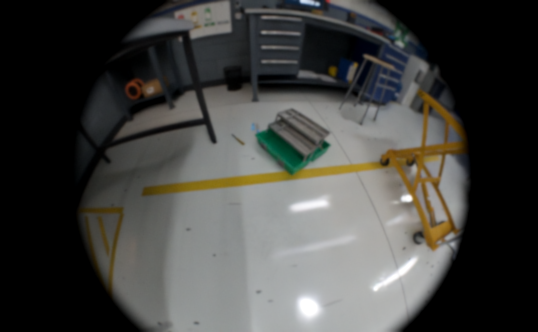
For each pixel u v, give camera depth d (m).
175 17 0.885
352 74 1.474
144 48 0.406
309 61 1.683
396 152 0.812
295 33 0.916
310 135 0.801
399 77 1.305
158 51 1.162
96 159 0.894
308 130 0.874
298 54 1.107
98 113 0.856
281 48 1.025
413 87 1.601
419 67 1.267
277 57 1.117
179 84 1.552
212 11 0.967
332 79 1.578
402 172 0.744
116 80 1.017
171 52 1.199
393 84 1.407
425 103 0.500
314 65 1.736
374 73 1.252
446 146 0.416
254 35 0.920
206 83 1.736
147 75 1.355
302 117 0.963
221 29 1.178
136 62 1.139
